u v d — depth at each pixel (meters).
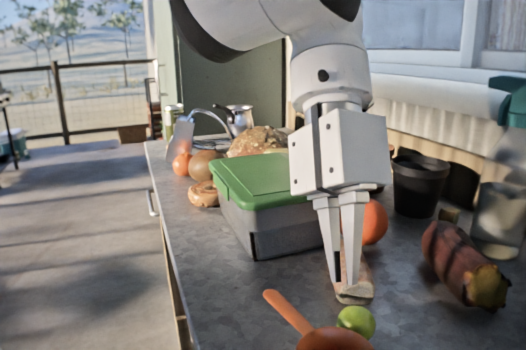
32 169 3.897
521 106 0.409
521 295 0.387
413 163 0.644
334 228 0.369
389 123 0.849
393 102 0.825
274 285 0.430
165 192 0.730
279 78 1.389
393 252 0.495
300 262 0.478
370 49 0.936
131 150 4.606
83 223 2.573
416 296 0.400
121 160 4.166
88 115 7.818
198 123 1.330
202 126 1.339
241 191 0.465
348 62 0.342
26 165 4.059
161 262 2.081
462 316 0.363
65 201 2.980
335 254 0.362
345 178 0.312
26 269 1.979
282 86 1.426
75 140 5.377
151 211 0.821
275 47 1.344
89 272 1.971
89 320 1.592
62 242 2.297
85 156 4.378
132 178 3.536
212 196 0.639
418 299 0.395
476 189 0.603
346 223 0.342
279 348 0.334
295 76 0.365
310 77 0.347
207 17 0.323
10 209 2.816
